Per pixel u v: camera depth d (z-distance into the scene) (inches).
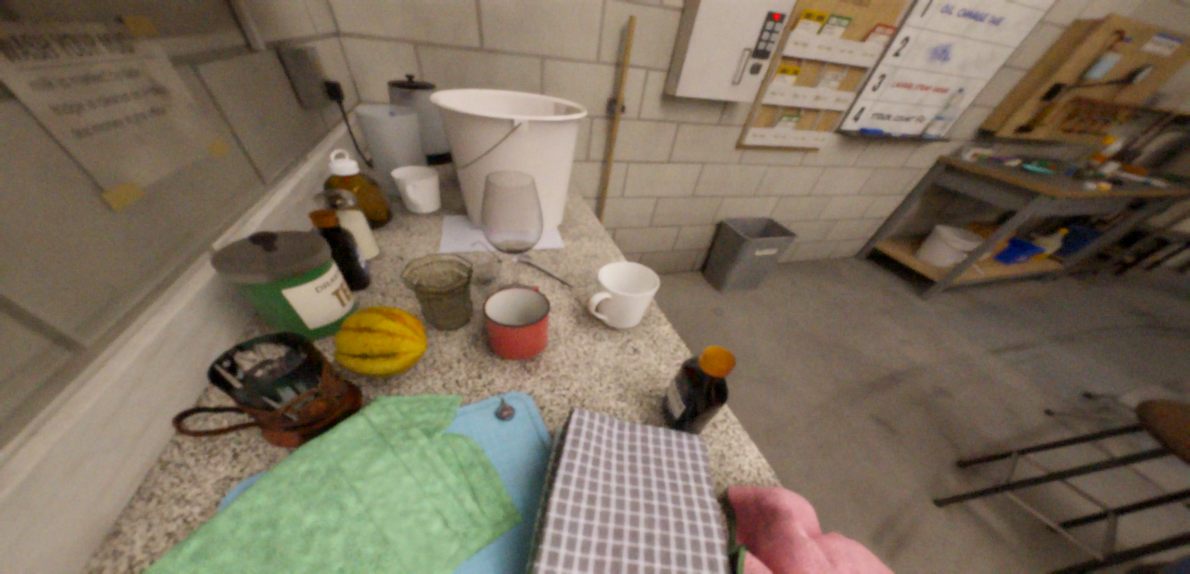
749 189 74.17
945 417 59.60
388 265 23.32
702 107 57.93
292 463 11.59
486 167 23.81
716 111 59.16
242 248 15.18
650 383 17.76
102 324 12.01
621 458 12.13
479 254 25.64
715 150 64.76
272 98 24.47
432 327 19.20
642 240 76.37
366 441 12.53
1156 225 111.27
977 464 50.32
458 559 10.52
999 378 69.20
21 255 10.16
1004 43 64.64
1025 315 89.94
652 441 12.83
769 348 68.72
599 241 29.31
